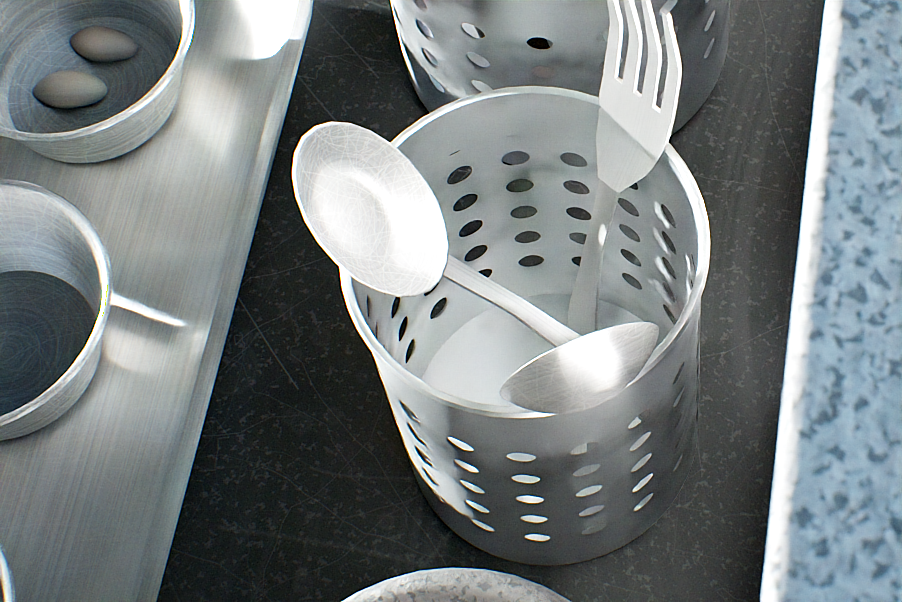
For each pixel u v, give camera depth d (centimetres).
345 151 50.5
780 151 67.0
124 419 62.0
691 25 62.4
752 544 60.1
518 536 57.4
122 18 69.2
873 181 25.0
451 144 54.2
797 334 24.1
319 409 62.5
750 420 62.1
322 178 49.9
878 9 26.4
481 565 59.8
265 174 64.7
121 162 66.7
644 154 52.5
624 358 44.2
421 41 62.9
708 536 60.2
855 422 23.4
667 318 61.3
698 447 61.7
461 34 60.3
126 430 61.8
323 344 63.6
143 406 62.2
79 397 61.9
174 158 66.8
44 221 62.2
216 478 61.3
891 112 25.6
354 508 60.8
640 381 49.9
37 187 61.4
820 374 23.7
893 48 26.0
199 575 59.8
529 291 63.8
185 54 63.9
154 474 60.6
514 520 56.1
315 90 68.5
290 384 62.9
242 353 63.5
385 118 67.9
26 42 68.4
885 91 25.7
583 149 55.3
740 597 59.2
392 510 60.7
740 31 69.5
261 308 64.3
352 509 60.8
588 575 59.6
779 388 62.6
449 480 55.2
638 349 44.5
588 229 55.4
